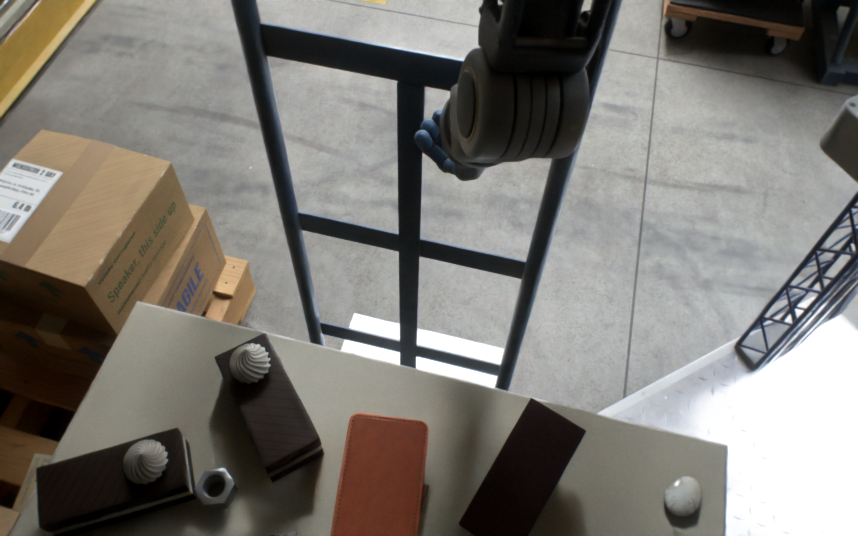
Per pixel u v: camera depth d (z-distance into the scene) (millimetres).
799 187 1809
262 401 629
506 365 1133
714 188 1803
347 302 1603
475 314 1590
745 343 1334
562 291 1626
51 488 584
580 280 1644
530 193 1787
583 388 1494
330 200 1767
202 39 2099
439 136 676
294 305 1597
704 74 2041
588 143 1885
